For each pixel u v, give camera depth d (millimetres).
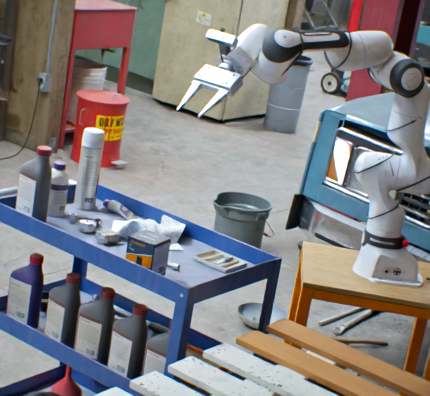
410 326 5207
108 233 3184
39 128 6870
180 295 2852
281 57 3100
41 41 6760
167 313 4904
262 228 5758
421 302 3402
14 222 3196
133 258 2977
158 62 8591
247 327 4898
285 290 5388
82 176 3405
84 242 3040
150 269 2962
